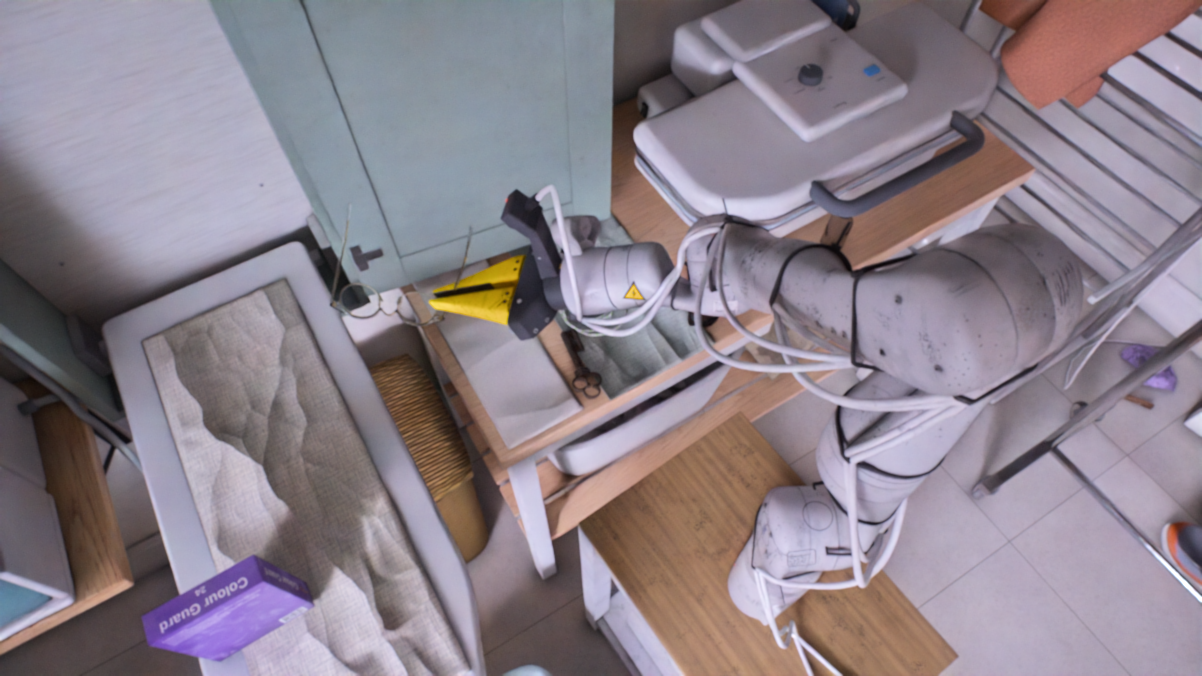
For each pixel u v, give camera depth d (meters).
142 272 1.159
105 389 1.147
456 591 0.927
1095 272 2.290
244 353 1.107
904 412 0.565
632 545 1.095
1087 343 2.157
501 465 1.081
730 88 1.239
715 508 1.123
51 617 1.010
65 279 1.097
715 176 1.135
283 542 0.958
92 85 0.915
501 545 1.856
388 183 1.028
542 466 1.693
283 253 1.209
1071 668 1.703
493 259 1.263
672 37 1.410
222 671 0.880
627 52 1.377
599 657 1.719
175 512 0.982
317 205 1.050
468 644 0.895
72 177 0.988
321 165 0.954
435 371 1.789
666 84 1.389
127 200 1.055
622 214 1.314
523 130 1.049
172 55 0.939
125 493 1.567
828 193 1.116
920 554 1.840
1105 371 2.108
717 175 1.136
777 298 0.606
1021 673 1.698
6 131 0.903
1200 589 1.670
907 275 0.444
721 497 1.132
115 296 1.166
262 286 1.174
